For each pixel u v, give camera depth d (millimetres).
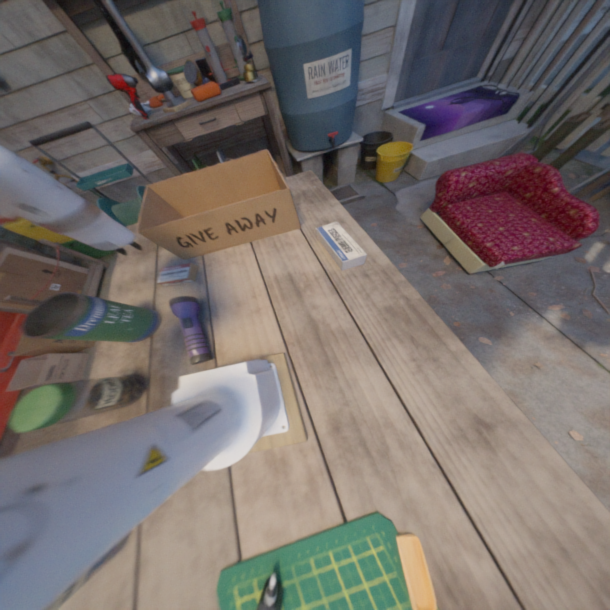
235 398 211
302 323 336
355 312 329
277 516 222
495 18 1289
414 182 1624
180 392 230
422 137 1475
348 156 1506
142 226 384
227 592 199
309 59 936
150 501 101
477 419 233
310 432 256
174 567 216
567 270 1045
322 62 946
